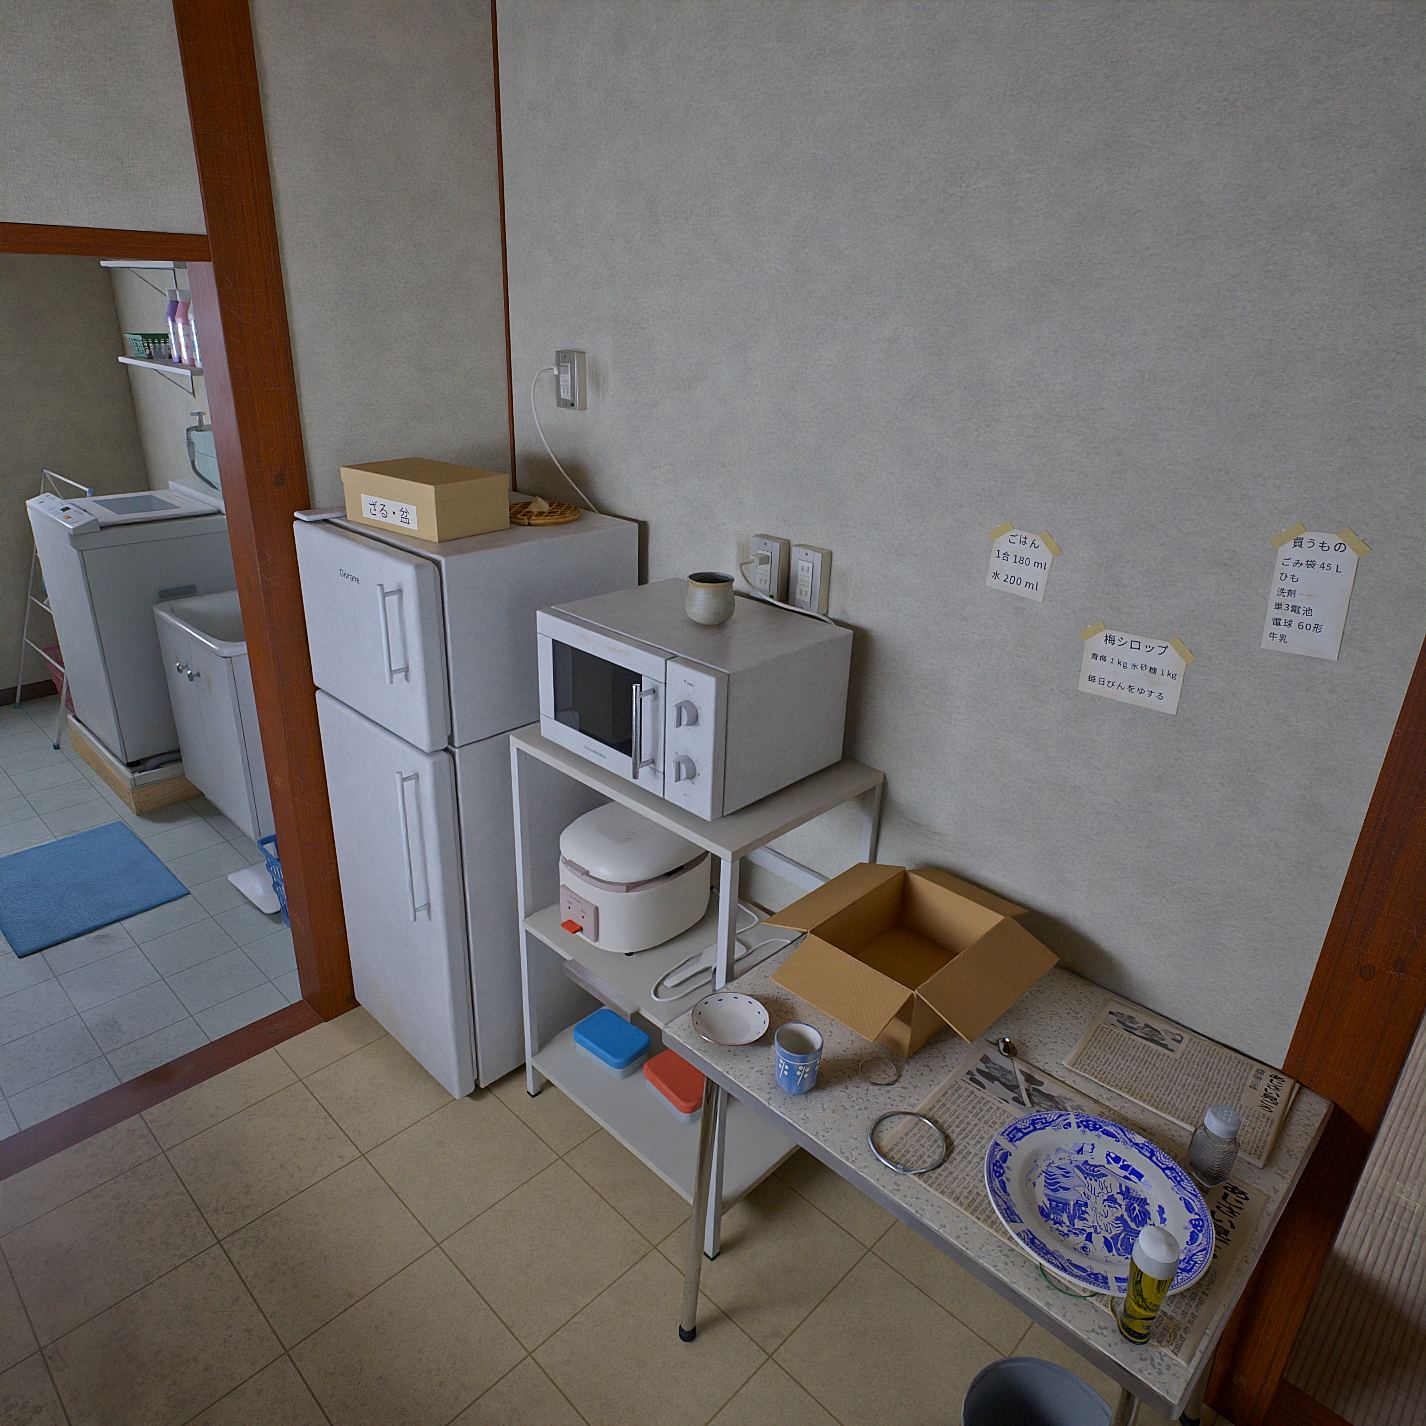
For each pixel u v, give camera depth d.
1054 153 1.338
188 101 1.698
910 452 1.613
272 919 2.863
